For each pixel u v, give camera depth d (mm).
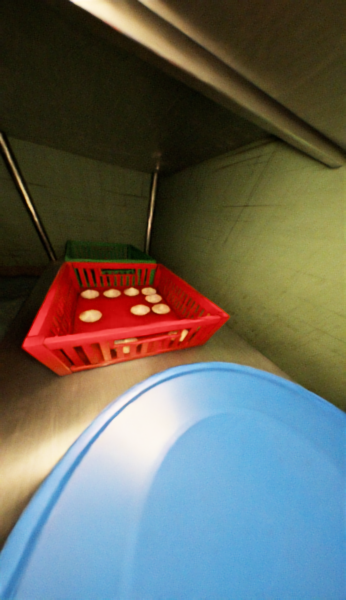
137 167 635
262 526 72
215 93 118
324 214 268
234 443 99
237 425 109
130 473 82
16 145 555
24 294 760
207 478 84
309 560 66
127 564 60
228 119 283
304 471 91
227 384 136
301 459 96
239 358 362
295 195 299
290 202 308
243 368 150
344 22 77
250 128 299
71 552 61
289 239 321
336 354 288
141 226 935
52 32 181
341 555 68
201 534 69
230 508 76
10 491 158
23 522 64
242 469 89
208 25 85
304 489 85
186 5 79
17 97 305
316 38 84
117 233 922
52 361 216
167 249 836
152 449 92
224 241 476
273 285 368
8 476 166
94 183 707
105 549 63
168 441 95
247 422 111
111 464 84
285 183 310
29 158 588
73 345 198
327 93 114
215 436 101
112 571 59
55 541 63
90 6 79
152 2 79
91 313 397
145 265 535
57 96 286
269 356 412
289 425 112
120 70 217
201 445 96
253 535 70
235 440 101
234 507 76
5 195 645
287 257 331
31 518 65
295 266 321
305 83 109
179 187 633
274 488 84
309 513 78
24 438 194
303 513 77
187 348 370
